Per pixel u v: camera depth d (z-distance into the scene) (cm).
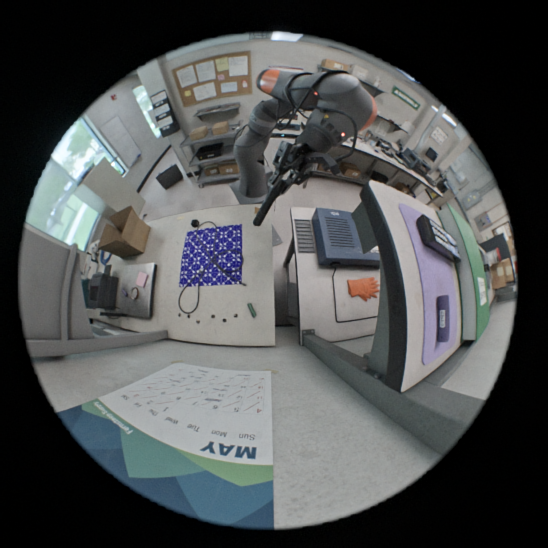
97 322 54.6
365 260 57.0
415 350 9.3
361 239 20.4
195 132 98.1
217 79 45.1
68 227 58.5
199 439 9.1
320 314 60.9
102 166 68.1
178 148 133.5
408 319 10.2
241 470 5.5
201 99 68.9
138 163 163.2
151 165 205.1
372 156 102.3
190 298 62.2
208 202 181.6
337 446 7.7
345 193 189.2
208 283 63.7
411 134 67.3
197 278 64.1
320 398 19.3
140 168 175.4
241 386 25.3
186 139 111.5
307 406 17.5
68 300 12.2
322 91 9.5
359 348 43.8
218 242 68.1
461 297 10.2
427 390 6.2
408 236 12.4
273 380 28.7
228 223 70.9
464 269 9.6
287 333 96.6
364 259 56.3
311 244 67.9
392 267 12.6
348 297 62.6
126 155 120.9
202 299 62.1
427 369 8.5
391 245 12.5
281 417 15.3
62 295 10.1
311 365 36.2
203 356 43.7
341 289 63.4
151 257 67.0
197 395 19.6
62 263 10.3
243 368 36.1
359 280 62.8
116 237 60.2
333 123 14.5
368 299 62.3
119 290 62.3
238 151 55.2
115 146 83.7
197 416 13.7
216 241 68.2
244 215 72.0
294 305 130.8
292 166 23.3
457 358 6.7
